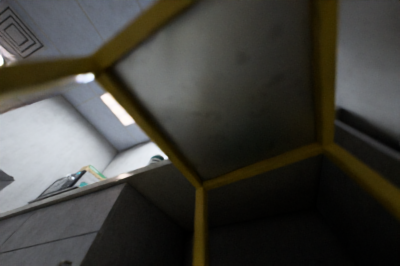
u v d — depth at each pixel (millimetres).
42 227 588
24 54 1709
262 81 294
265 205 747
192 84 295
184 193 673
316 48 247
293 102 322
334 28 221
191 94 308
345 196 490
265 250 715
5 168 1322
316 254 636
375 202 376
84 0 1448
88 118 2245
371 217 407
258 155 418
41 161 1576
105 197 582
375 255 443
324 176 578
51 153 1683
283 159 393
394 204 230
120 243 502
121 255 492
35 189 1462
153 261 613
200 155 415
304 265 624
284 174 599
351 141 387
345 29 340
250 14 231
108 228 480
